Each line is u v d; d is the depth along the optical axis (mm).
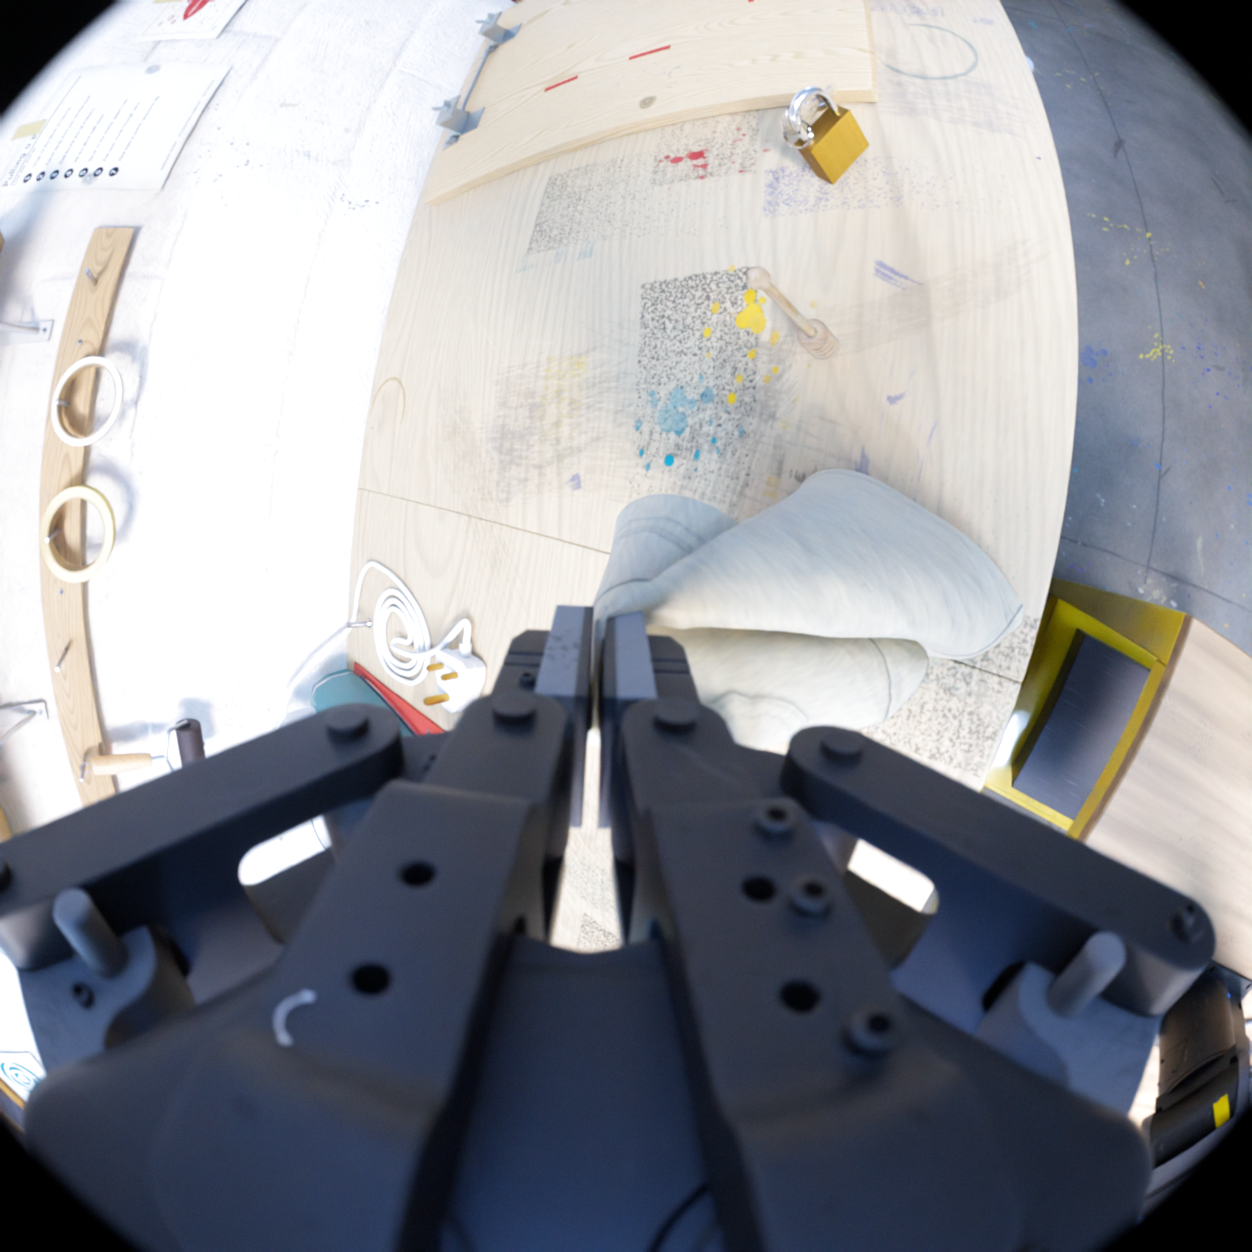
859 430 307
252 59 278
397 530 628
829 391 315
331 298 570
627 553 161
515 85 433
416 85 484
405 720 637
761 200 317
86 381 338
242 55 261
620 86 350
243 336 496
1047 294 214
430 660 602
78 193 213
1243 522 540
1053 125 574
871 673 182
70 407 332
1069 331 211
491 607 528
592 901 486
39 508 333
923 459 285
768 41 255
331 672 745
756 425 349
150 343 402
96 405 372
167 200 327
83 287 284
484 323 507
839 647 174
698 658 133
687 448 383
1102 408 747
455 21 445
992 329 243
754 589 124
